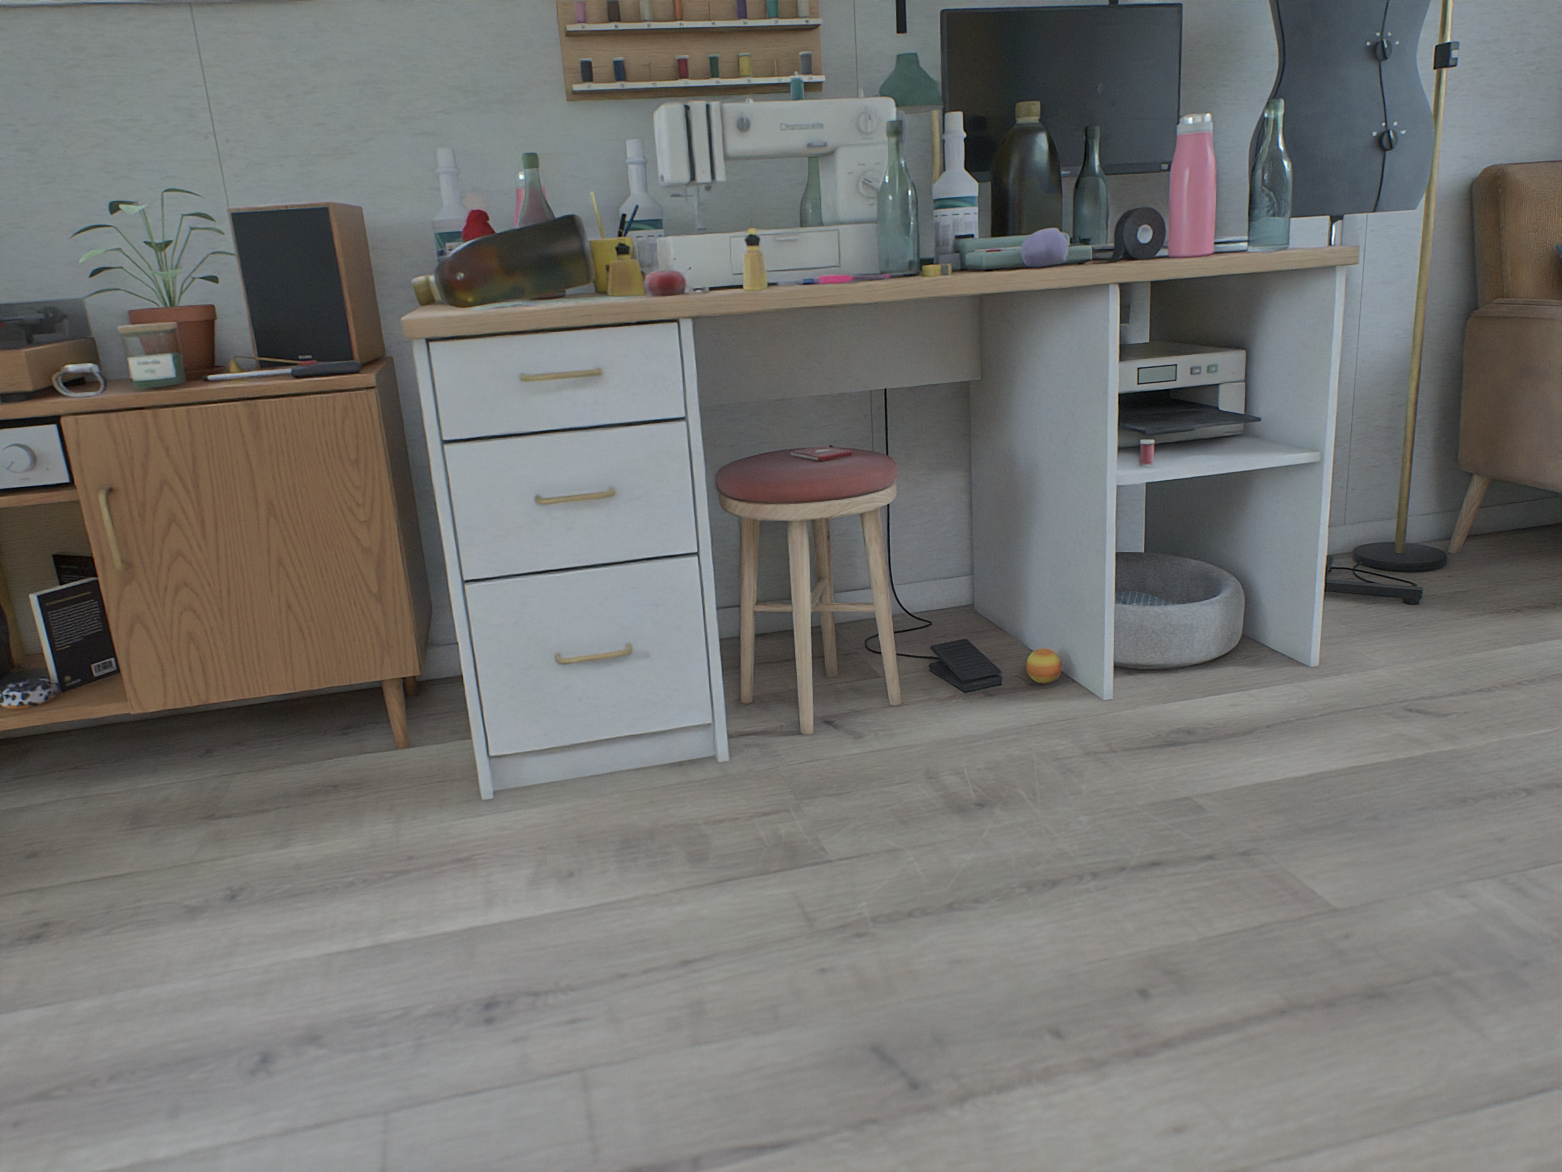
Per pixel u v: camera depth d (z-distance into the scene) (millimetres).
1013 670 2247
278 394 1828
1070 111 2268
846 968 1358
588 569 1795
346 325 1947
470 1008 1332
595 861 1639
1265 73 2509
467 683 1795
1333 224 2345
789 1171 1066
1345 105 2185
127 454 1786
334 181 2140
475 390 1683
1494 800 1639
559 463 1738
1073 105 2266
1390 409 2804
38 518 2134
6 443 1787
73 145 2030
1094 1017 1245
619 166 2249
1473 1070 1133
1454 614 2389
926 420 2533
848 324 2329
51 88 2000
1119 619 2173
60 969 1464
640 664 1851
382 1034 1297
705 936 1441
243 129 2084
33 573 2156
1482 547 2836
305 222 1897
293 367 1841
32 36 1975
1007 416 2319
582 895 1553
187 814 1871
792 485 1884
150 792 1963
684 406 1761
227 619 1884
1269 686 2088
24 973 1461
